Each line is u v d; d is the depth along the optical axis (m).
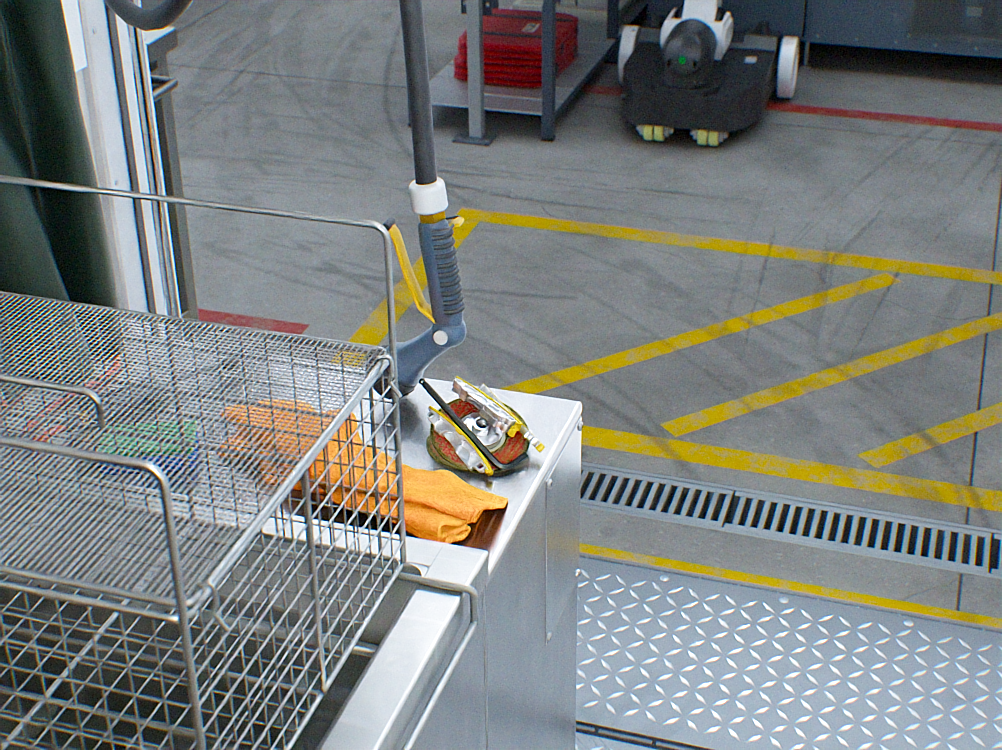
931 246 4.081
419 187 1.674
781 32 5.275
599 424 3.311
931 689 2.550
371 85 5.276
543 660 1.830
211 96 5.197
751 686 2.562
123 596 1.054
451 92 4.932
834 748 2.432
